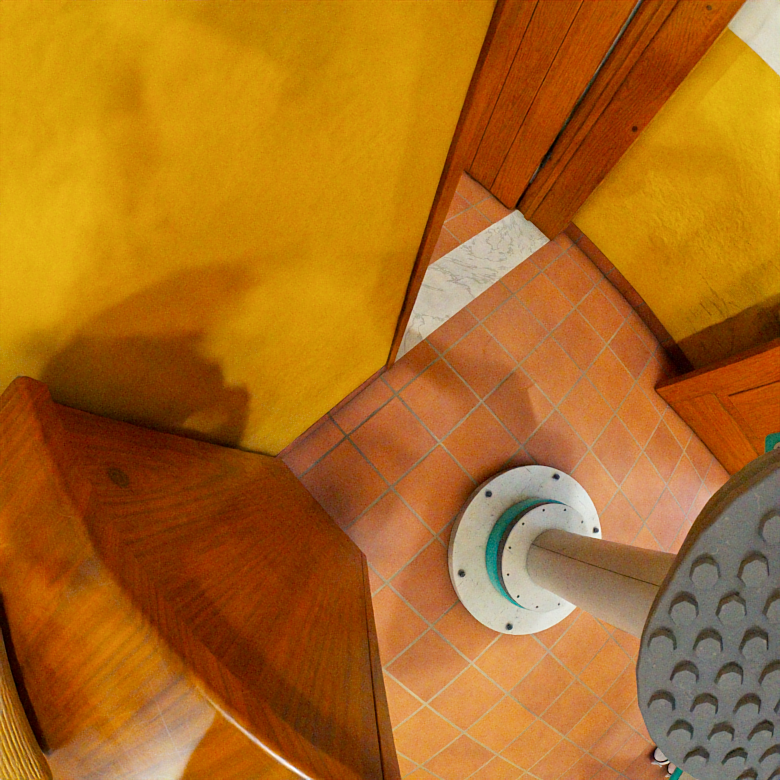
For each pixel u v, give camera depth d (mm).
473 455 974
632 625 413
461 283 1102
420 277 514
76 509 102
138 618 96
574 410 1060
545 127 837
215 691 97
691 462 1104
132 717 81
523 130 903
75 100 58
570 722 810
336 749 132
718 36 259
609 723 818
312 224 243
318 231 256
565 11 475
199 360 275
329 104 153
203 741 85
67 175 81
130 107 80
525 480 932
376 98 169
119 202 113
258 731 95
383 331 646
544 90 735
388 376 989
